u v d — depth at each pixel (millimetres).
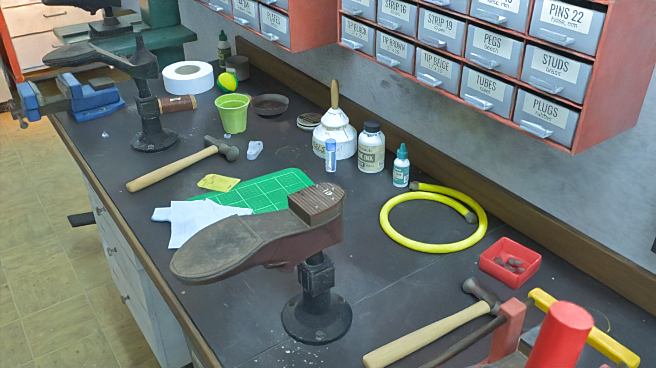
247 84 1850
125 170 1409
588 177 1036
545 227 1131
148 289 1642
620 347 743
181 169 1397
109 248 1803
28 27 3346
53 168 3100
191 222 1189
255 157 1453
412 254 1137
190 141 1531
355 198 1302
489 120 1190
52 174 3049
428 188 1310
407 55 1085
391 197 1305
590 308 1011
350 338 956
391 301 1028
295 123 1616
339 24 1232
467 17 928
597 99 811
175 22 2258
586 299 1029
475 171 1265
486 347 939
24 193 2897
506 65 899
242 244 782
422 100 1344
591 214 1056
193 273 745
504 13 870
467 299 1031
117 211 1267
